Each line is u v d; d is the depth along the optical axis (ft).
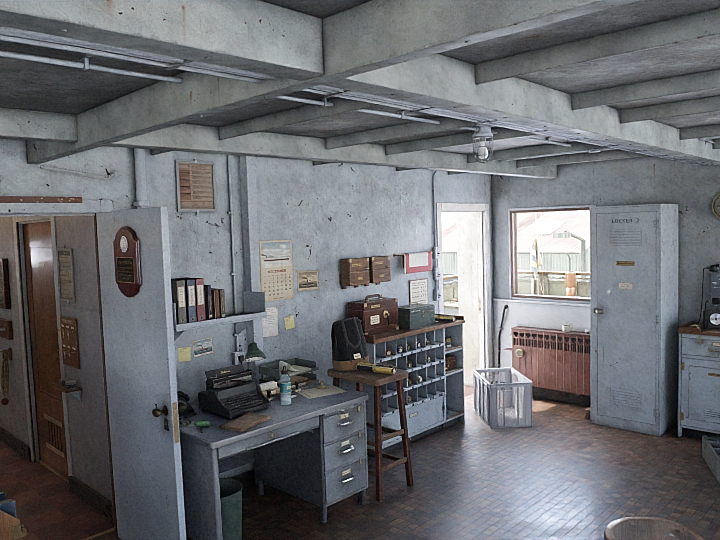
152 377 10.439
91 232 12.553
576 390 19.442
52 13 3.749
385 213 17.644
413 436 17.031
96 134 8.699
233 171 13.903
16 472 15.500
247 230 13.973
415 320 17.053
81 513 13.107
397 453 16.183
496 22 4.200
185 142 10.278
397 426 16.321
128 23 4.106
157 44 4.363
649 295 16.594
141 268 10.434
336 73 5.316
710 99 9.270
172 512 10.311
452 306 25.907
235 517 11.397
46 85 7.309
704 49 6.638
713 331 15.876
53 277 14.595
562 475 14.343
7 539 7.711
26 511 13.233
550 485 13.820
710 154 14.288
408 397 16.807
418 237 18.752
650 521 7.190
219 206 13.659
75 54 6.121
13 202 10.550
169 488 10.318
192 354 13.249
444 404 17.809
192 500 10.989
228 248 13.855
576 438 16.776
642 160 18.019
